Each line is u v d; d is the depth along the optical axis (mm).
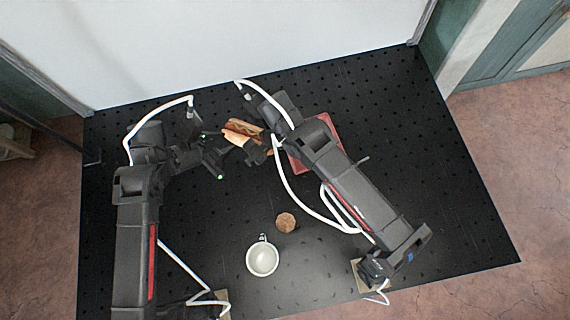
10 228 1772
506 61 1638
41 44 861
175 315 545
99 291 930
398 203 963
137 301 472
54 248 1712
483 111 1831
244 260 933
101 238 990
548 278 1489
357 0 951
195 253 951
